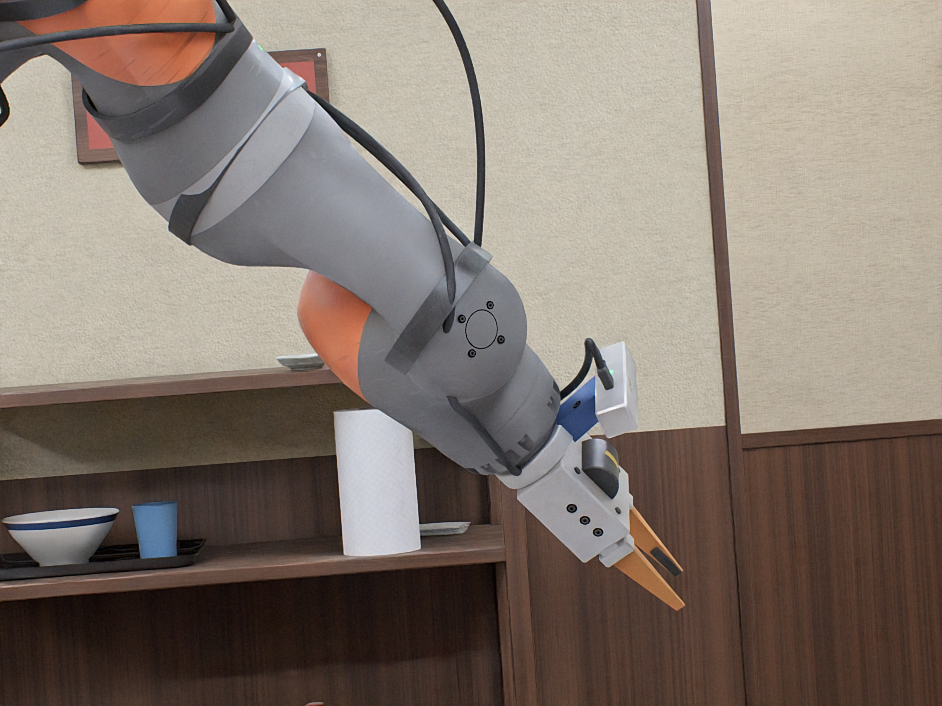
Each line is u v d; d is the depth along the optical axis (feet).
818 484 17.993
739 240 17.938
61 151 13.375
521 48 13.495
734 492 13.575
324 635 13.505
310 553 12.598
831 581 18.013
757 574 17.983
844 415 18.006
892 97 17.975
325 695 13.512
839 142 17.962
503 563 13.407
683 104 13.548
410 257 5.436
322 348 5.694
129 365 13.418
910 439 18.022
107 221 13.396
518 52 13.494
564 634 13.575
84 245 13.392
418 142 13.476
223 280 13.436
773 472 17.973
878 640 18.040
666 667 13.608
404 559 12.202
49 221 13.379
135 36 5.096
